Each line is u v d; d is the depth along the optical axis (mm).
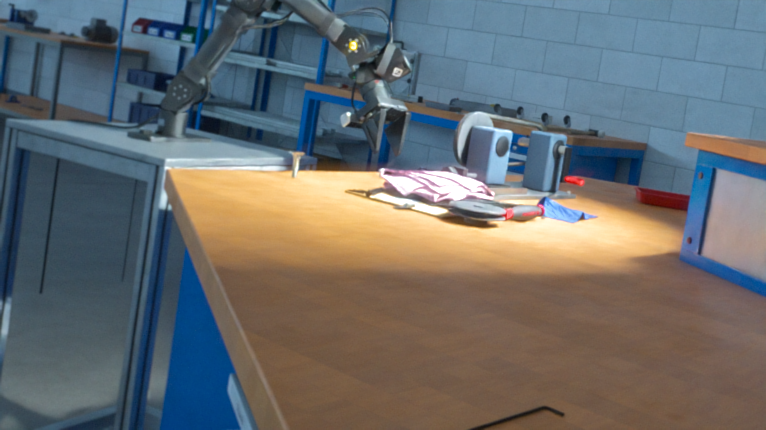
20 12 8467
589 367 938
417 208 1737
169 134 2130
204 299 1722
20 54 9345
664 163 5353
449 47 6268
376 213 1632
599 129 5600
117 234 4946
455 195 1818
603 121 5586
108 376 3017
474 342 958
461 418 745
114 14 8460
